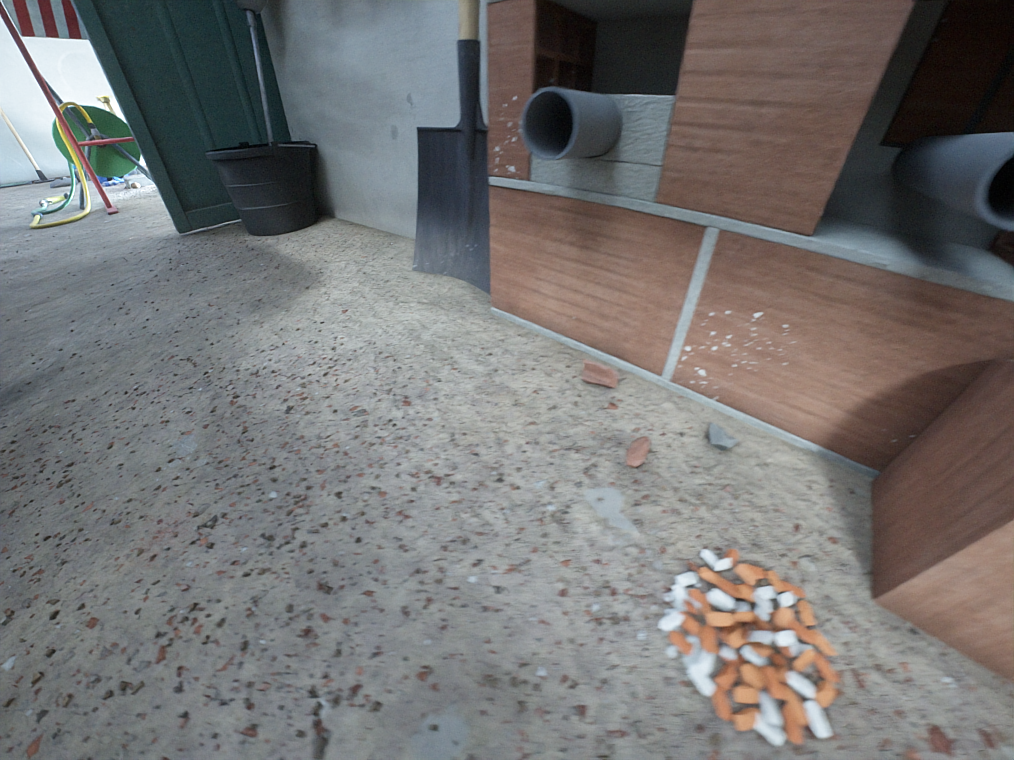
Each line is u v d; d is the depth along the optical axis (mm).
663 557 274
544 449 369
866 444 320
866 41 206
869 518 293
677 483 333
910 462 276
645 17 382
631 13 371
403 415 406
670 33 399
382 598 246
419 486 329
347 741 179
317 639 221
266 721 183
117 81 784
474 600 248
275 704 190
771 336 340
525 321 563
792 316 318
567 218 433
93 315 601
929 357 259
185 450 349
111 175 1600
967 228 311
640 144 338
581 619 237
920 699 187
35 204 1782
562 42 411
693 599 241
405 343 527
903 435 295
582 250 441
